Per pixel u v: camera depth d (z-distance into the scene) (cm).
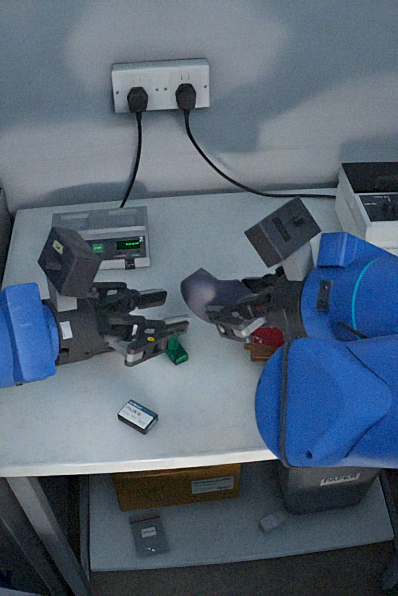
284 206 65.9
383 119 122.3
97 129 118.0
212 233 120.1
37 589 121.2
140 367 97.9
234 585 159.1
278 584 159.0
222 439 88.9
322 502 146.3
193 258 115.3
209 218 123.3
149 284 110.6
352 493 145.0
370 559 163.1
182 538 146.9
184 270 113.1
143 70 106.6
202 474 143.8
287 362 48.2
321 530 147.8
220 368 97.8
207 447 87.9
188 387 95.3
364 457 44.3
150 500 149.5
